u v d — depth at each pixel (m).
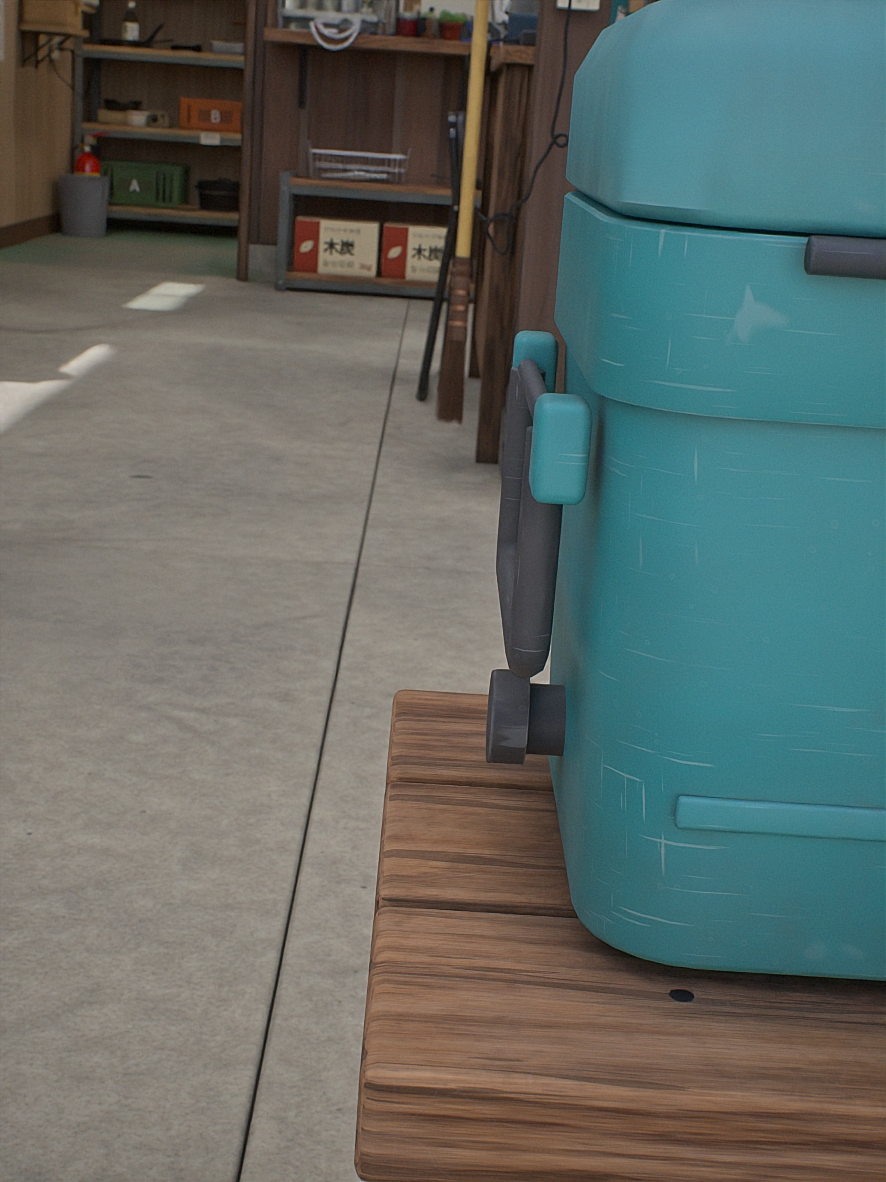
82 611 2.182
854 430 0.453
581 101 0.571
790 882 0.495
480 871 0.577
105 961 1.307
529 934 0.535
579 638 0.537
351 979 1.306
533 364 0.611
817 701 0.477
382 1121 0.455
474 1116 0.454
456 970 0.509
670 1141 0.456
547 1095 0.453
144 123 8.125
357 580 2.419
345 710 1.889
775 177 0.431
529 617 0.512
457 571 2.508
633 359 0.457
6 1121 1.096
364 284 6.084
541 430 0.480
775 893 0.496
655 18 0.448
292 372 4.259
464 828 0.611
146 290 5.830
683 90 0.432
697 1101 0.454
